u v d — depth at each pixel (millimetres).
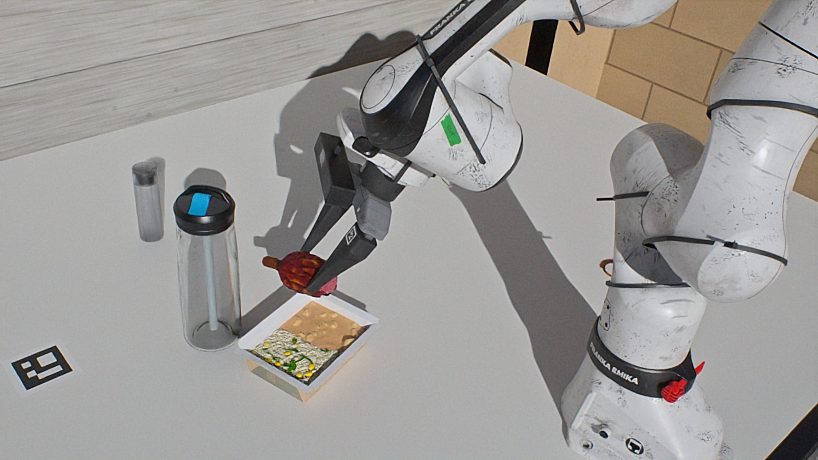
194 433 945
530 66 2601
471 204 1424
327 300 1104
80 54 1564
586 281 1262
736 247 719
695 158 815
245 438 945
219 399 992
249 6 1781
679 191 783
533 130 1692
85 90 1618
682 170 803
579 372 1003
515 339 1133
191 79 1780
